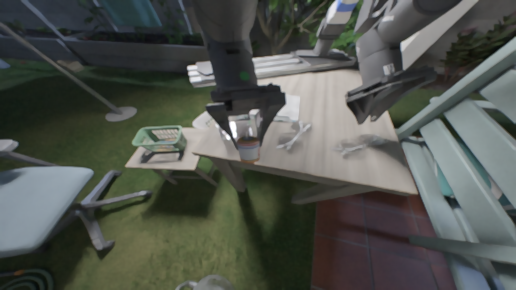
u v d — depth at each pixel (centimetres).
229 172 51.3
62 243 82.1
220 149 33.8
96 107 166.9
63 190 56.1
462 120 43.8
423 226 82.8
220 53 15.2
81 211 80.2
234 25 11.7
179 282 70.5
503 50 34.4
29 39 225.8
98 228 78.7
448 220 46.4
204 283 63.1
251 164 31.8
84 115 157.8
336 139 34.8
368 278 69.6
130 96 180.1
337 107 42.7
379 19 22.5
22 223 47.5
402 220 85.0
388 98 27.3
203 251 78.1
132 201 96.3
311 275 70.5
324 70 58.4
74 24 253.3
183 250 78.6
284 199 94.6
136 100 174.0
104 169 112.9
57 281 71.9
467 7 49.4
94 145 129.3
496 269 31.3
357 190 36.9
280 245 78.6
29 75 223.1
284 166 30.4
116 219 89.5
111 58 224.0
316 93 47.8
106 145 128.9
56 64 104.5
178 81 199.3
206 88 187.8
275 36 156.2
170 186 102.4
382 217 86.3
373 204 91.1
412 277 69.4
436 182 54.5
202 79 48.9
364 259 74.1
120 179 107.0
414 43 61.0
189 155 66.8
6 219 47.1
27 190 53.2
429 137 53.7
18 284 70.3
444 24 54.1
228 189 99.9
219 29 12.0
